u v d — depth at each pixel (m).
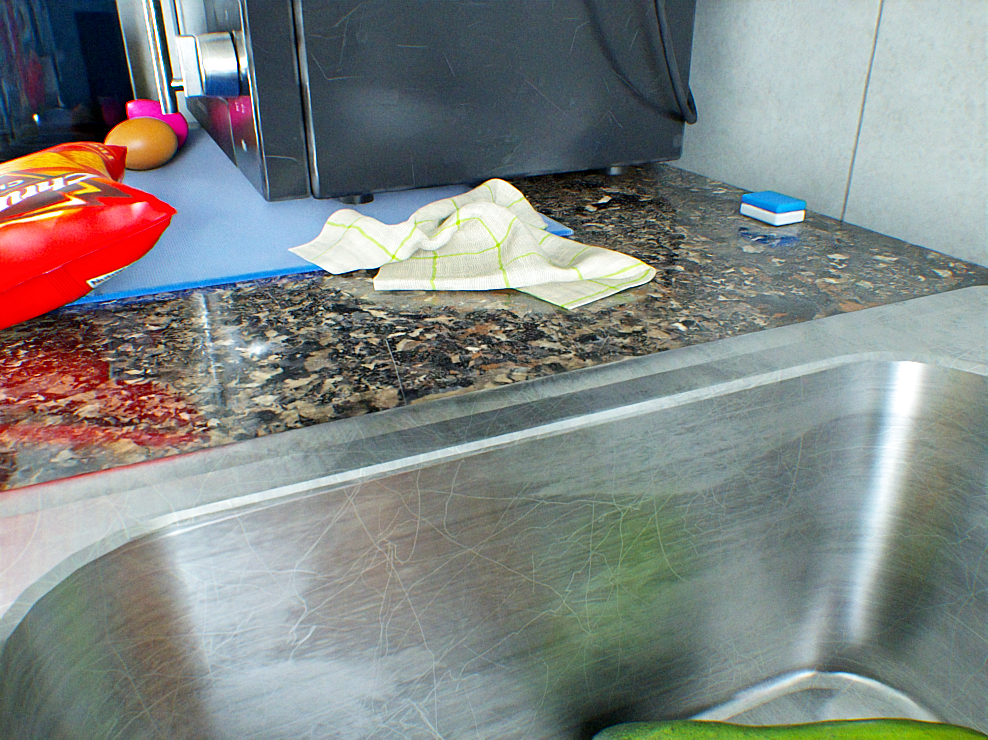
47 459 0.295
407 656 0.316
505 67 0.568
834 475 0.383
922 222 0.508
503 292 0.443
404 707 0.324
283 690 0.298
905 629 0.402
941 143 0.487
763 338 0.376
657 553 0.353
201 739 0.289
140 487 0.274
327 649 0.300
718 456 0.349
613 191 0.640
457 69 0.555
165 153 0.699
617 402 0.325
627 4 0.586
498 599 0.326
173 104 0.616
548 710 0.358
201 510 0.265
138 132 0.682
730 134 0.649
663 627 0.371
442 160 0.576
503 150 0.592
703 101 0.670
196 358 0.371
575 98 0.599
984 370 0.353
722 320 0.406
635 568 0.351
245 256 0.495
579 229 0.548
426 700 0.328
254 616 0.283
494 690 0.341
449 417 0.315
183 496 0.270
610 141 0.624
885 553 0.397
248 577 0.277
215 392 0.341
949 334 0.383
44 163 0.415
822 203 0.577
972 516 0.367
